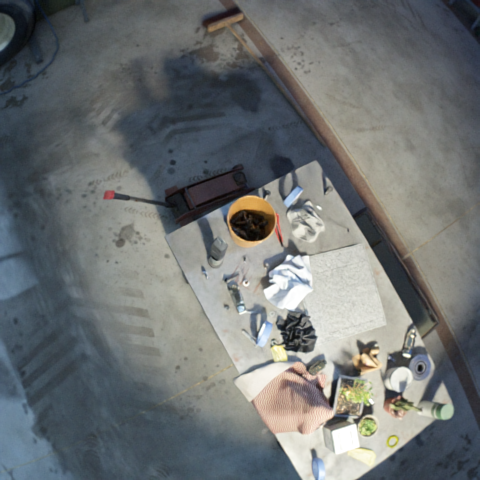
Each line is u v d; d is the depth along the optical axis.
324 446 1.464
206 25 2.897
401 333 1.607
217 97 2.772
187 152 2.645
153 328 2.343
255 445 2.211
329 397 1.518
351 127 2.805
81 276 2.382
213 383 2.288
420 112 2.912
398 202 2.686
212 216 1.668
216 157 2.652
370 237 2.476
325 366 1.514
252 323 1.571
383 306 1.630
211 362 2.321
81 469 2.074
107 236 2.459
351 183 2.689
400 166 2.762
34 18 2.379
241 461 2.179
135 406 2.215
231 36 2.932
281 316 1.587
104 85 2.732
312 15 3.073
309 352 1.559
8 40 2.404
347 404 1.461
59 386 2.199
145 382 2.258
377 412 1.513
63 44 2.810
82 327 2.305
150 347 2.313
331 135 2.771
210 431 2.214
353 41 3.036
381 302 1.634
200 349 2.333
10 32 2.360
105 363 2.264
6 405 2.125
